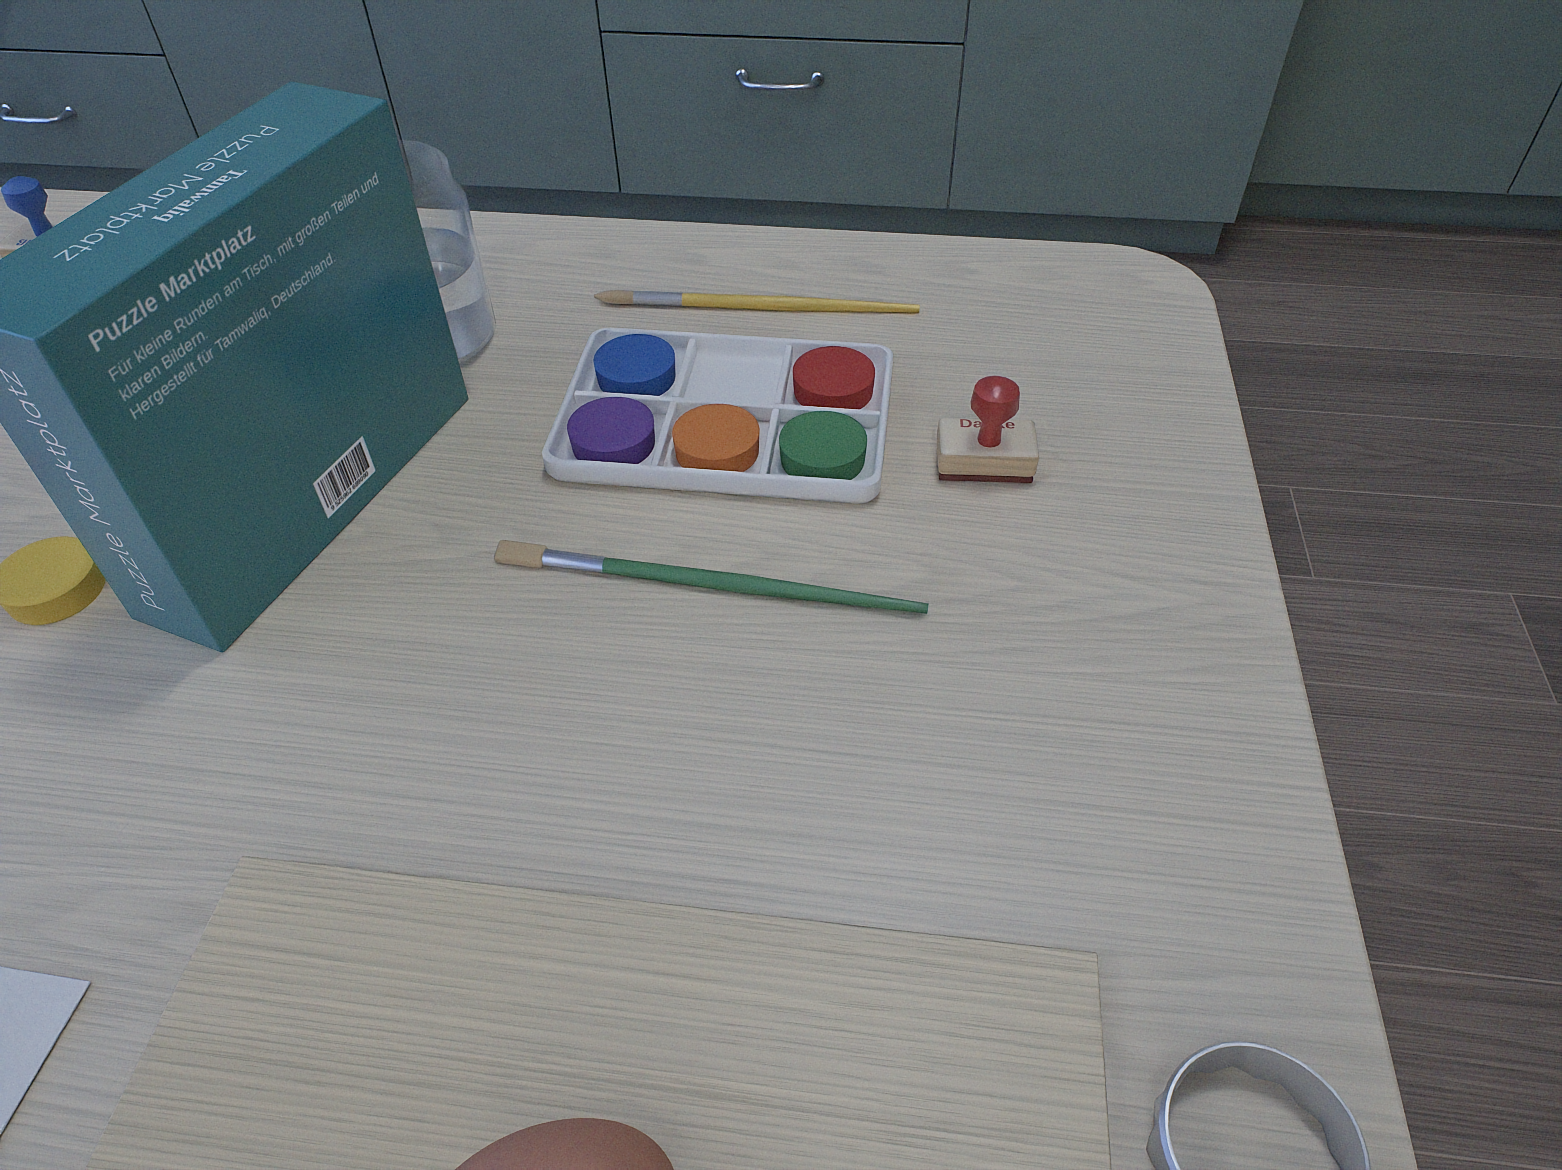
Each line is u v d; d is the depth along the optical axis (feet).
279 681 1.638
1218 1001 1.296
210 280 1.462
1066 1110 1.181
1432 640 4.774
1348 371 6.037
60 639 1.700
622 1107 1.191
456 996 1.276
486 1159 1.024
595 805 1.487
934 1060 1.219
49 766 1.544
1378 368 6.050
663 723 1.575
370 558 1.805
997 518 1.841
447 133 6.661
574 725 1.576
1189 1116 1.212
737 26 5.994
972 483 1.900
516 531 1.841
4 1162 1.202
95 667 1.662
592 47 6.176
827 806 1.480
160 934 1.375
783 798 1.490
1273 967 1.322
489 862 1.433
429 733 1.571
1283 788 1.487
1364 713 4.525
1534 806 4.224
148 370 1.413
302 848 1.452
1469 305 6.432
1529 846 4.112
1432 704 4.549
